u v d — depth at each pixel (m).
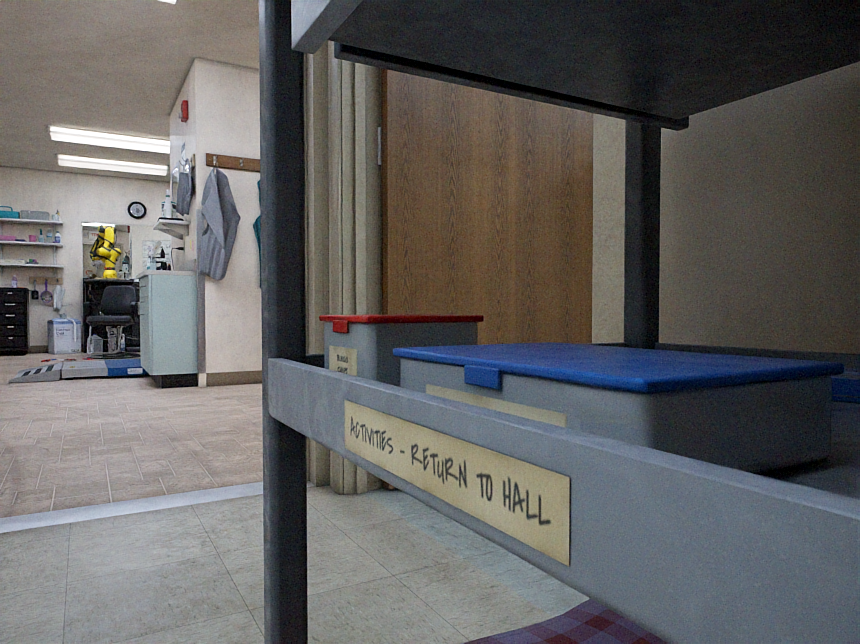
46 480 2.031
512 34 0.448
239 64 4.521
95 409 3.470
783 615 0.141
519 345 0.416
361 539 1.507
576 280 2.249
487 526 0.245
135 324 8.179
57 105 5.425
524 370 0.275
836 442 0.322
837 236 0.638
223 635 1.065
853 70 0.622
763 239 0.707
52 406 3.579
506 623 1.104
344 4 0.387
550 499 0.211
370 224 1.894
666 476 0.169
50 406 3.579
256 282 4.650
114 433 2.798
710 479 0.157
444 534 1.540
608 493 0.188
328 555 1.410
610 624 0.632
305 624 0.552
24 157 7.280
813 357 0.601
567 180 2.216
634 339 0.767
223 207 4.513
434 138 1.940
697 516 0.161
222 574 1.309
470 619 1.118
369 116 1.883
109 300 7.378
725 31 0.443
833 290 0.642
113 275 7.676
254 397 3.934
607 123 0.898
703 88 0.558
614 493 0.186
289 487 0.540
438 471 0.277
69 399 3.857
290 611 0.544
